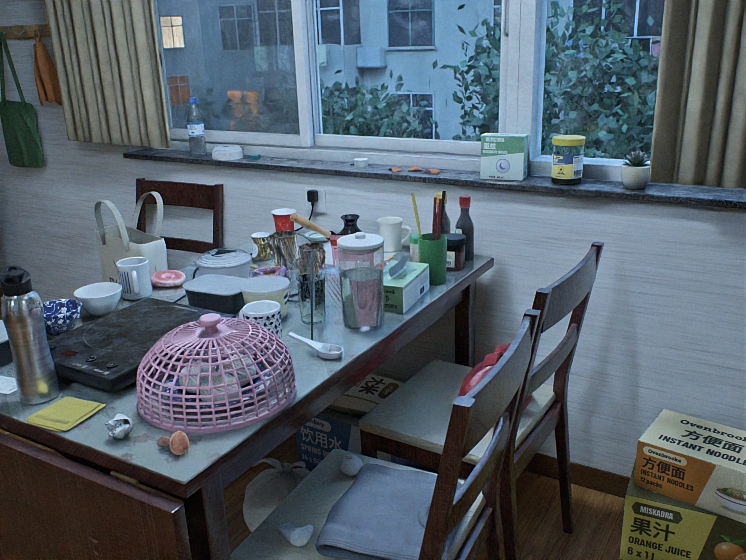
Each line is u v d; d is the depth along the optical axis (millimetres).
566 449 2024
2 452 1326
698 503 1866
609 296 2082
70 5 2667
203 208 2754
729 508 1817
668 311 2010
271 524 1486
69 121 2888
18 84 3071
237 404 1261
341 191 2446
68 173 3148
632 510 1934
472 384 1838
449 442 1088
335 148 2564
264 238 2166
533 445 1823
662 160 1799
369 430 1866
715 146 1727
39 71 2977
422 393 1998
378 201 2383
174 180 2832
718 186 1760
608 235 2030
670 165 1806
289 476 2101
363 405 2297
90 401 1370
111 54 2648
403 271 1835
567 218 2075
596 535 2093
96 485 1196
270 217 2640
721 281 1915
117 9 2562
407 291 1757
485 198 2186
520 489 2311
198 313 1672
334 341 1621
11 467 1326
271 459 2102
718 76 1686
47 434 1287
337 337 1642
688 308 1979
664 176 1813
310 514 1513
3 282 1308
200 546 1272
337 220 2491
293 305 1843
